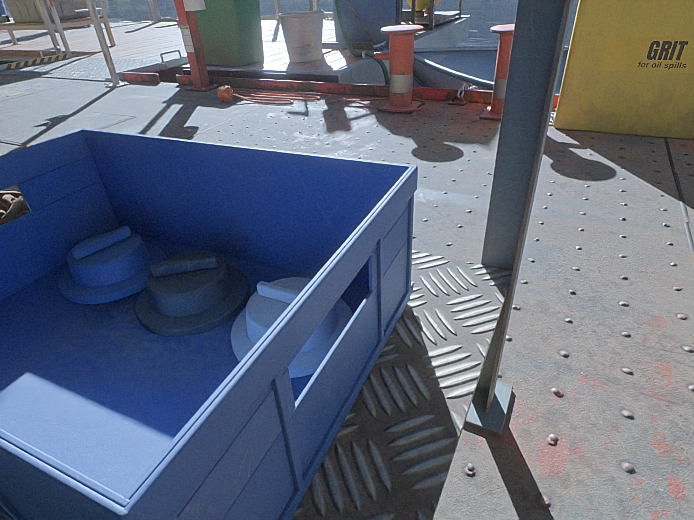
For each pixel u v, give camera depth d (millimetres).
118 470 288
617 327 668
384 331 365
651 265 796
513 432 529
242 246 487
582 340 649
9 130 1816
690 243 846
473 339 382
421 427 312
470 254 857
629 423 531
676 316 681
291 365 345
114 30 5637
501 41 1464
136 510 136
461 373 351
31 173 458
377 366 362
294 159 395
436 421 315
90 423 321
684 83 1238
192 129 1682
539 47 350
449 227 949
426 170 1220
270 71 2653
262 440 209
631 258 817
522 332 670
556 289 752
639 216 945
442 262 483
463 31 4524
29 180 457
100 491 139
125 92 2331
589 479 477
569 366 610
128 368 364
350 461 293
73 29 6137
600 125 1384
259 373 188
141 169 490
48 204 480
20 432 317
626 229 904
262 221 453
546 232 910
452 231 934
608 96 1335
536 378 595
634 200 1006
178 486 153
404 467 288
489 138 1413
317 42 2780
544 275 787
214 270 419
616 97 1327
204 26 2761
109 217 551
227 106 1955
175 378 352
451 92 1796
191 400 333
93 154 512
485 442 520
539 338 657
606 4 1225
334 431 293
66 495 146
